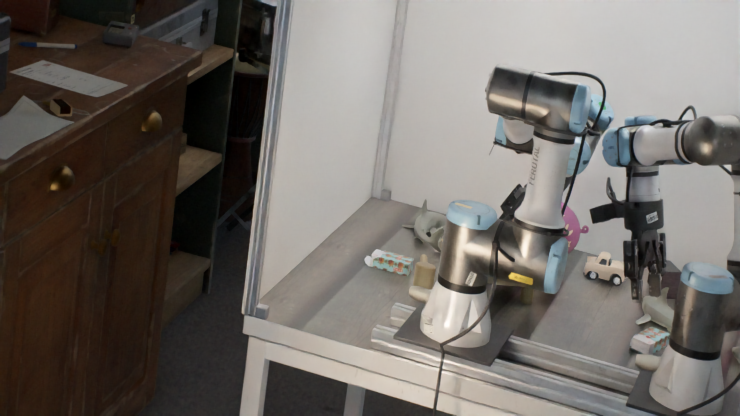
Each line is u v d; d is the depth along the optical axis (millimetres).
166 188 4358
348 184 3808
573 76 3843
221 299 5509
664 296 3565
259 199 3230
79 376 4021
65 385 3960
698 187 3815
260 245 3249
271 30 5424
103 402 4211
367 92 3810
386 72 3929
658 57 3781
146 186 4236
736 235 3175
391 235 3808
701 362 3103
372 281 3544
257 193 3229
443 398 3218
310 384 5052
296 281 3477
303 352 3280
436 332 3214
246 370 3322
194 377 4969
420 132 3969
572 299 3638
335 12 3470
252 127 6078
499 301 3560
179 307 5342
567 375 3274
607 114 3377
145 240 4281
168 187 4368
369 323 3346
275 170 3299
